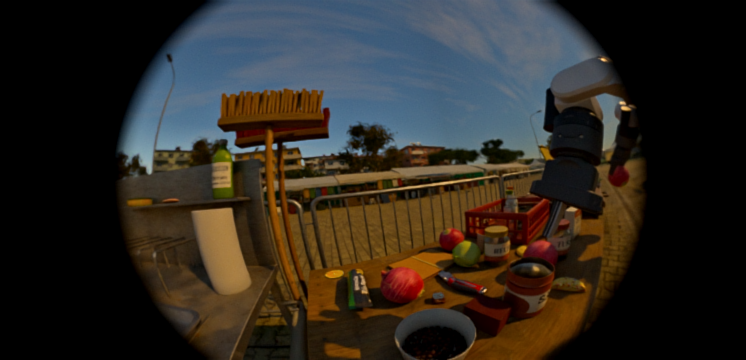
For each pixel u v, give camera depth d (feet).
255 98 1.233
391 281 0.990
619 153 0.666
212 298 0.611
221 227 0.853
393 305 0.981
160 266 0.703
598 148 0.331
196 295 0.566
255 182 1.467
